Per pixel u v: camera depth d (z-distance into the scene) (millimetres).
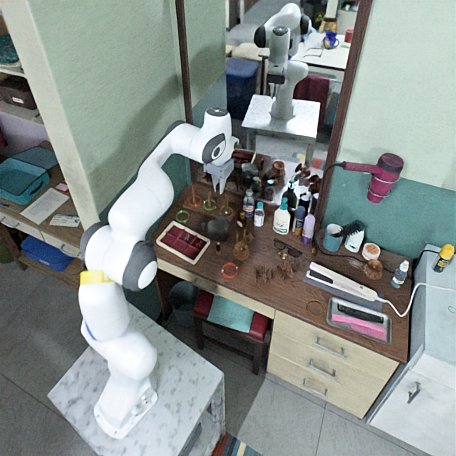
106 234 917
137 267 851
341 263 1580
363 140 1379
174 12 1437
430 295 1328
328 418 1762
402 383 1382
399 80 1197
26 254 2370
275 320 1543
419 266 1517
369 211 1557
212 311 1724
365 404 1601
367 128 1344
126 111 1333
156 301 2017
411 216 1475
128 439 1159
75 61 1048
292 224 1755
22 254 2429
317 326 1397
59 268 2281
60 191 2042
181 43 1448
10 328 2185
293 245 1664
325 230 1607
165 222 1806
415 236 1522
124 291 1650
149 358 1001
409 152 1323
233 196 1852
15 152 2759
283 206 1618
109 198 1367
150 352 1010
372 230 1609
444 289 1342
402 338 1332
